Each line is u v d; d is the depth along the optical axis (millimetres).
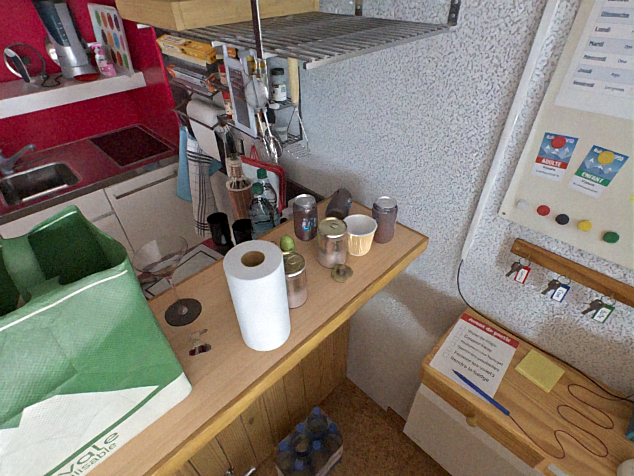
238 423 1198
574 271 713
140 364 500
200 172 1605
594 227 652
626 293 663
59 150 1940
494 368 826
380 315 1322
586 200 640
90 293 416
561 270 732
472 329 913
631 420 712
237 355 687
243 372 658
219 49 1262
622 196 598
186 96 1611
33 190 1824
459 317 944
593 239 663
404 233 978
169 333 730
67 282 581
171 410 605
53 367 402
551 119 620
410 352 1295
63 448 461
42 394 403
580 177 629
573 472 660
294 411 1519
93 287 417
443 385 822
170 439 569
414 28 626
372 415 1663
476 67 676
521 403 762
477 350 864
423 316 1143
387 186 988
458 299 996
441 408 1161
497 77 658
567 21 550
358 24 676
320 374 1543
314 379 1517
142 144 1974
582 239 676
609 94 548
